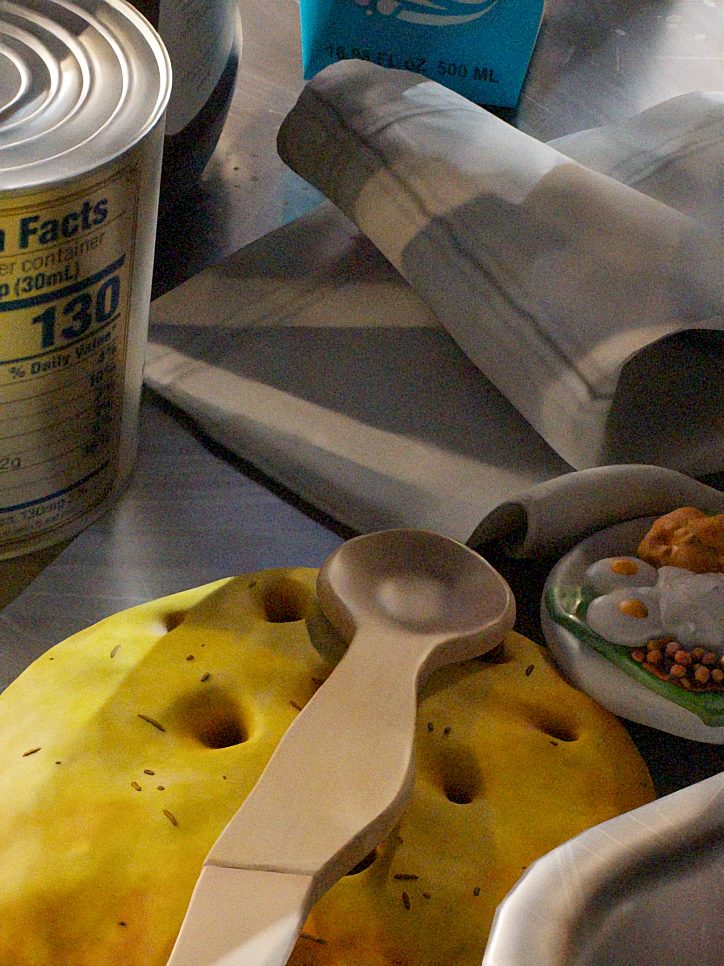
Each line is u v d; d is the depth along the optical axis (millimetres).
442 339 609
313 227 641
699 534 520
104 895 456
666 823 411
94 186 506
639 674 501
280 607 519
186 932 420
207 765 475
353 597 504
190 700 488
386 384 597
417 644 491
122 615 513
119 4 542
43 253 508
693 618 504
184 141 625
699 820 412
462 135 606
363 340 609
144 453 582
